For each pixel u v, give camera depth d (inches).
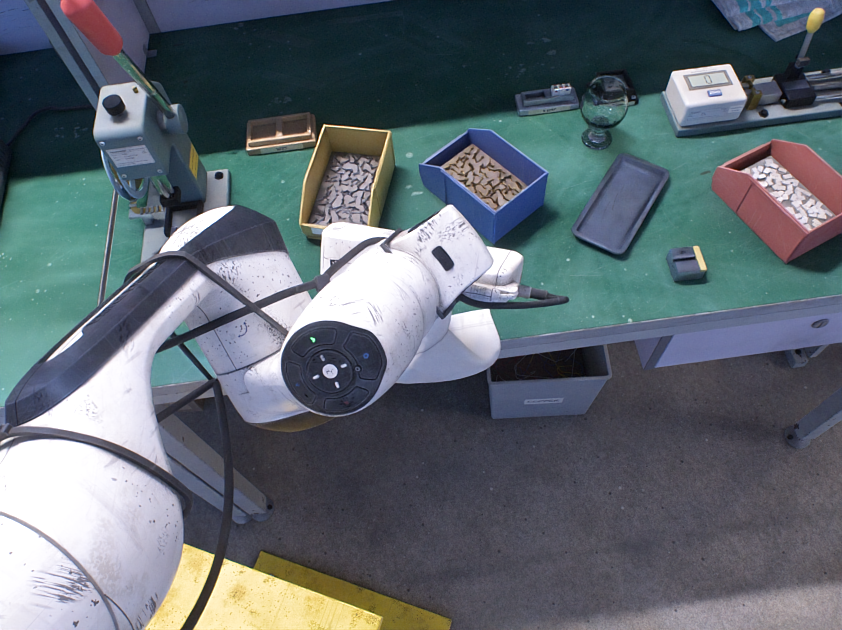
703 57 44.53
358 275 19.25
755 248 37.04
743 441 62.66
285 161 42.51
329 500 62.63
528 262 37.59
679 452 62.58
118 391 14.08
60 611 10.96
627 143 41.33
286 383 17.78
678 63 44.41
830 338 41.06
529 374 63.57
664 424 63.98
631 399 65.42
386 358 17.53
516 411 63.36
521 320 35.84
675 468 61.88
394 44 47.19
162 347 18.79
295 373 17.52
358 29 48.24
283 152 42.90
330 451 64.93
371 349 17.30
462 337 35.50
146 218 39.51
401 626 56.52
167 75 47.25
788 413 63.66
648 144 41.18
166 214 39.75
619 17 47.00
